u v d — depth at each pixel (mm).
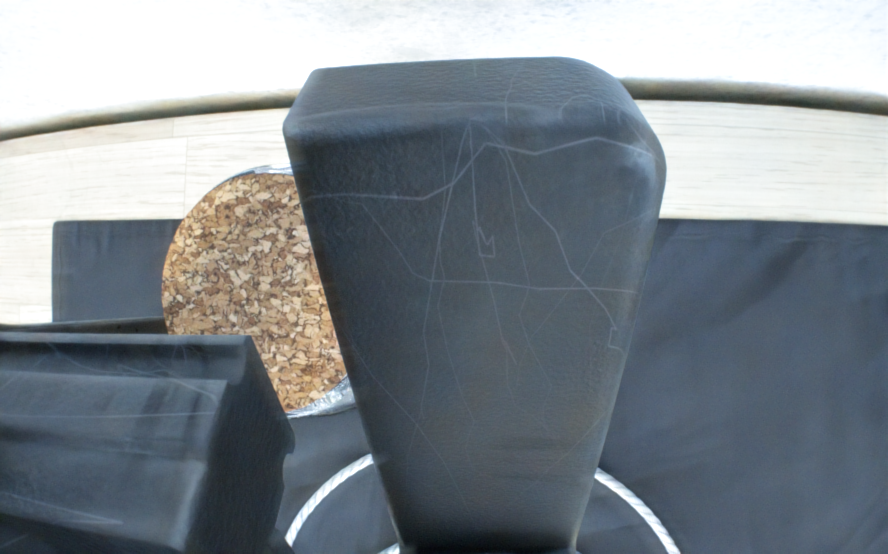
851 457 197
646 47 184
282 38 183
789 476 201
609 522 212
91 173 249
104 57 188
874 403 195
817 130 199
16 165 258
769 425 202
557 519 52
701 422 207
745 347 204
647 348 210
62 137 252
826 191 199
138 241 243
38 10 140
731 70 198
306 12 163
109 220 246
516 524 53
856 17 137
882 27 139
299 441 232
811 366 200
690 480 207
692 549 207
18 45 163
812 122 199
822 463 199
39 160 255
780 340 202
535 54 197
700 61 192
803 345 200
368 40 187
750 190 204
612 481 208
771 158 202
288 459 233
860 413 196
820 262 199
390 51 198
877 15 132
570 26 171
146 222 243
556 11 161
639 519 211
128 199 245
